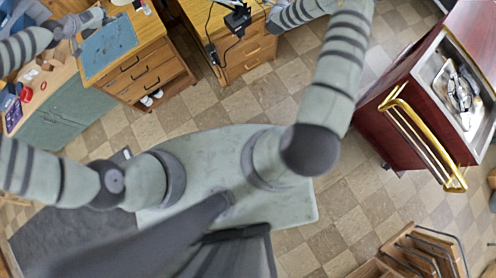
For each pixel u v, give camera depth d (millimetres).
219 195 593
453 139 825
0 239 1445
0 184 229
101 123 1661
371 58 1721
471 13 868
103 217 1529
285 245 1494
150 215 623
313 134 420
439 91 852
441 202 1509
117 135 1642
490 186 1499
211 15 952
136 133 1642
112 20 599
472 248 1414
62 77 1052
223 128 664
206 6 961
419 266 1238
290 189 632
